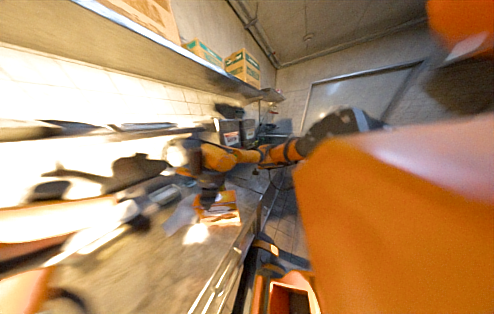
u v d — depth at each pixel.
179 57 0.348
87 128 0.370
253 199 0.522
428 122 1.251
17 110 0.281
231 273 0.323
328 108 1.752
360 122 0.125
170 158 0.642
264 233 0.924
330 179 0.065
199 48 0.424
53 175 0.343
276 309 0.261
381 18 0.954
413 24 0.957
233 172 0.812
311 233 0.051
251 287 0.537
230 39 0.825
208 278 0.265
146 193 0.553
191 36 0.591
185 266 0.290
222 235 0.364
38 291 0.092
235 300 0.586
